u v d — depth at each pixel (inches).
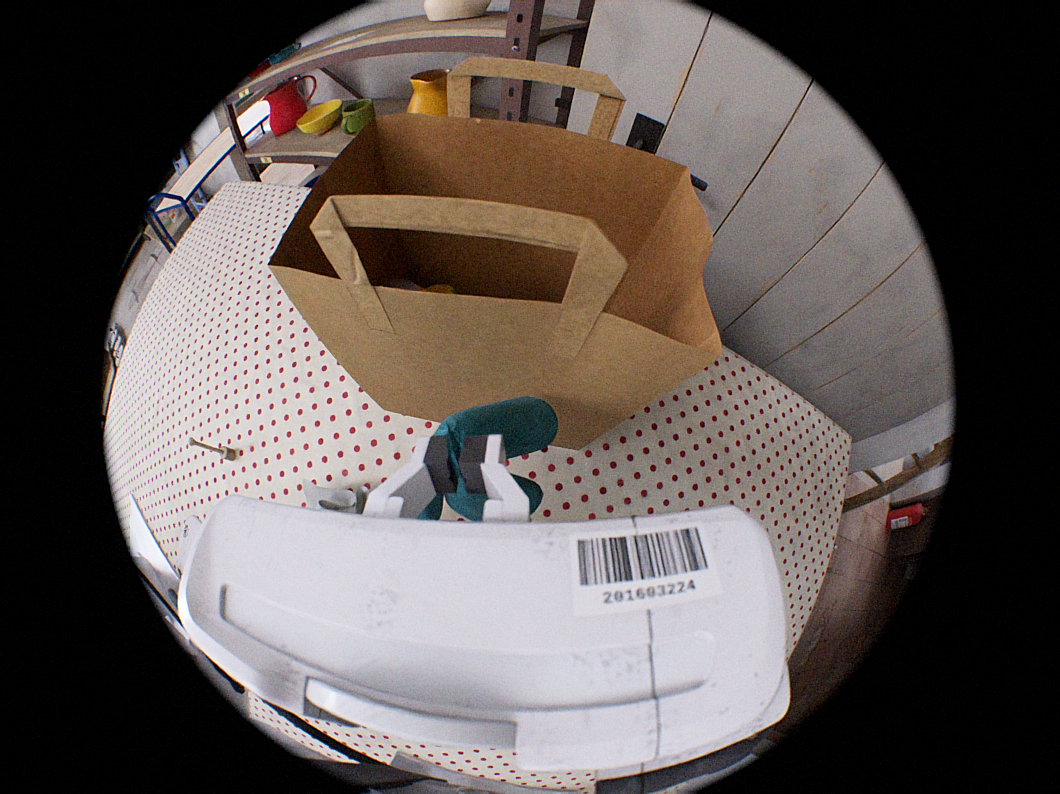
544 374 9.52
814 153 10.08
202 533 3.09
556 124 27.11
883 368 17.88
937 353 10.67
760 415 19.71
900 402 18.22
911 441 19.60
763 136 11.67
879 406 21.06
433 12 10.91
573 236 4.35
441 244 14.70
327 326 8.78
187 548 8.03
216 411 16.36
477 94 26.60
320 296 7.12
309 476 16.19
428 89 20.00
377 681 2.28
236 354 17.60
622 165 9.10
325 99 28.54
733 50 7.21
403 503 4.36
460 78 6.69
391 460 16.98
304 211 7.00
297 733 9.74
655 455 18.32
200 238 20.33
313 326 8.95
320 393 17.56
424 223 4.43
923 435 17.21
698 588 2.86
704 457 18.53
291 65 11.83
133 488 12.67
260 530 3.47
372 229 11.46
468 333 7.71
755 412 19.73
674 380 7.97
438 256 15.57
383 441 17.21
